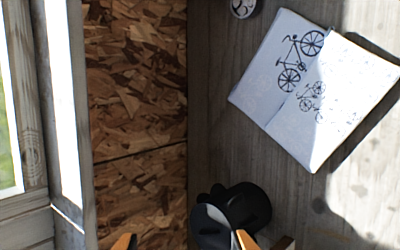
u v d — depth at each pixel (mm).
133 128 526
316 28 407
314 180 450
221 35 529
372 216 401
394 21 353
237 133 536
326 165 434
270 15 460
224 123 553
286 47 440
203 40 560
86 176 456
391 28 356
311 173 451
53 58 450
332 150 407
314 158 427
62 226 527
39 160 516
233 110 535
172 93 585
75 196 469
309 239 469
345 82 387
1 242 488
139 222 567
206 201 459
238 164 545
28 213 520
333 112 402
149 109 547
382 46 365
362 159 399
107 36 464
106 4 455
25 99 486
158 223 606
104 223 507
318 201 450
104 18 456
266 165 504
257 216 454
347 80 385
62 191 503
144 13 510
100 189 492
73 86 422
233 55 517
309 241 470
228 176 565
